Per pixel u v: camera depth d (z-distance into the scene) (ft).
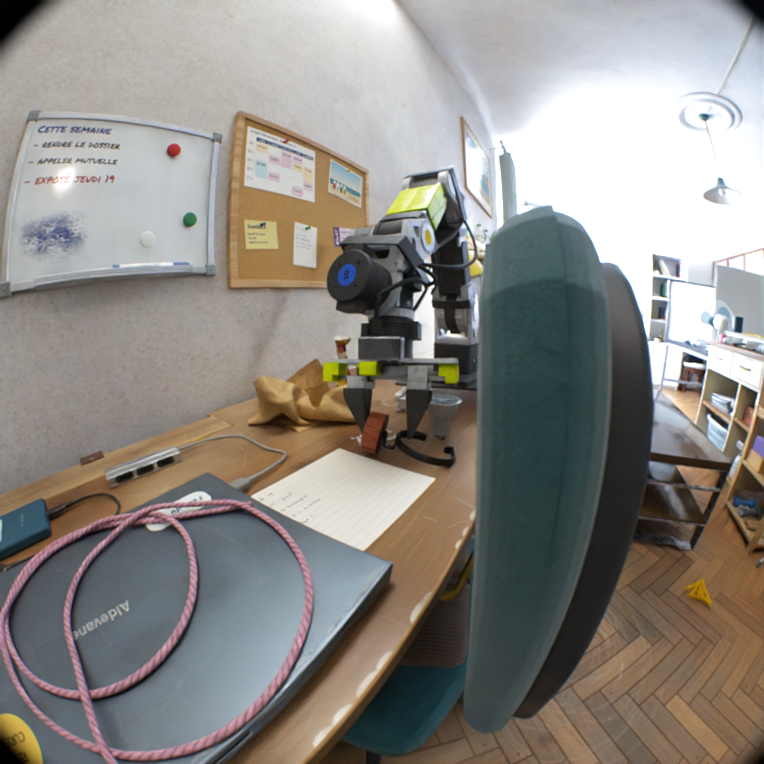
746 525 2.362
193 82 1.023
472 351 1.897
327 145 2.173
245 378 1.966
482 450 0.229
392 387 2.198
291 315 2.249
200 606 0.417
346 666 0.394
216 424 1.495
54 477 0.788
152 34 0.581
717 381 4.642
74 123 0.557
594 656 1.805
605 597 0.221
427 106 3.601
